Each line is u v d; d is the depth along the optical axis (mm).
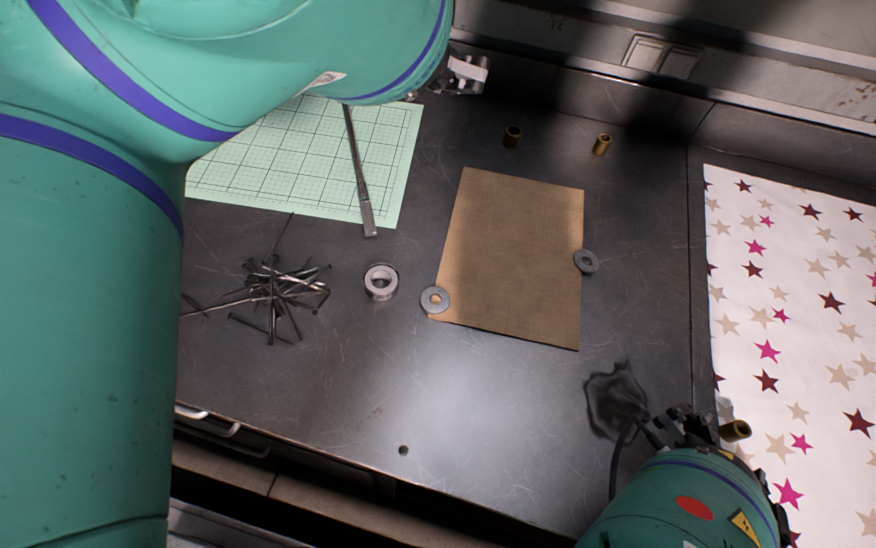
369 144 784
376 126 809
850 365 612
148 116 153
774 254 707
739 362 604
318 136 787
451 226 695
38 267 106
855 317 652
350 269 648
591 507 501
